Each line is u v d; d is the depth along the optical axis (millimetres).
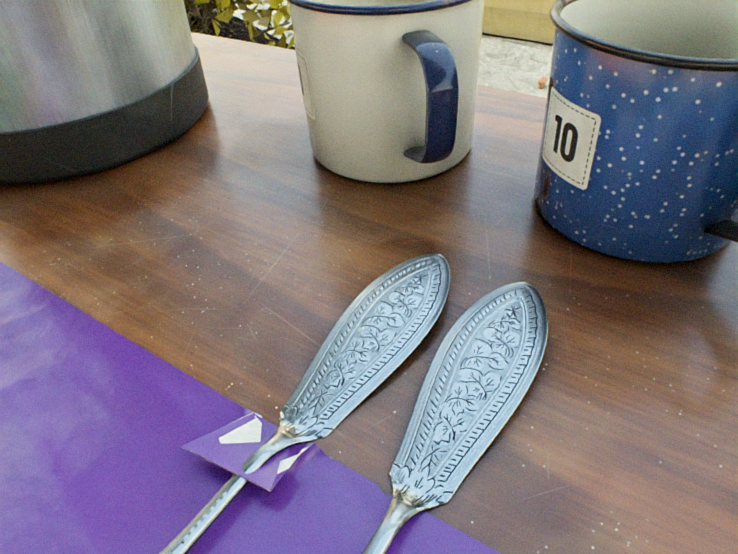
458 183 265
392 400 172
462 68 242
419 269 206
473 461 153
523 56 2360
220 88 365
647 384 172
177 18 295
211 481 153
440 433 159
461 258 222
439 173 270
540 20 2409
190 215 254
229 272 222
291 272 220
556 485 149
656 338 186
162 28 282
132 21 264
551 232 233
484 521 142
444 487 148
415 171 262
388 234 237
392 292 199
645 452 155
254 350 190
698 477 148
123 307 209
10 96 251
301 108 336
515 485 149
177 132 307
